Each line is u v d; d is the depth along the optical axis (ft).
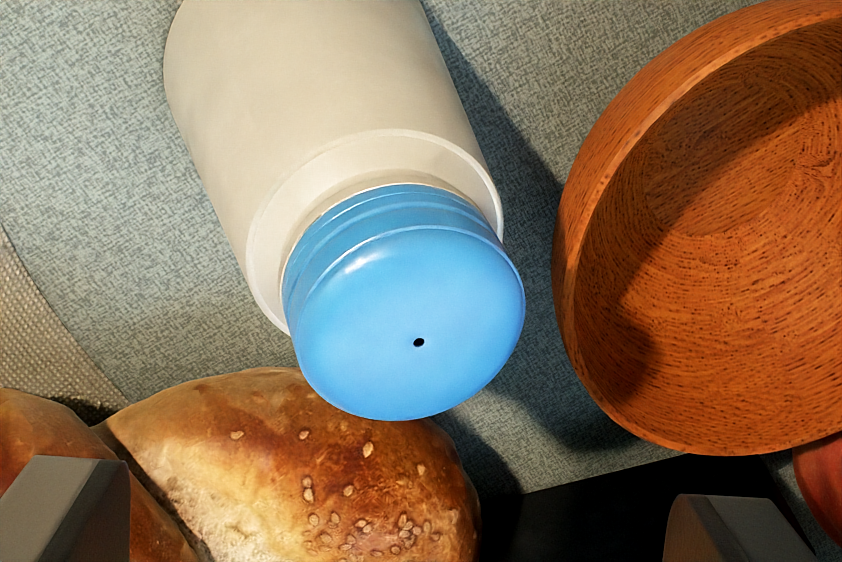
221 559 0.987
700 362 1.084
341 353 0.647
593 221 1.015
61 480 0.293
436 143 0.701
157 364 1.060
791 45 0.982
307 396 1.005
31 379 1.033
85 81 0.910
